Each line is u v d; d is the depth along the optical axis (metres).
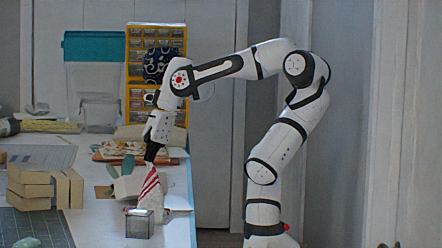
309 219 5.082
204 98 3.817
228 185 6.970
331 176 4.429
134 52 5.441
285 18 6.410
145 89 5.139
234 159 6.915
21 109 6.815
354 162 3.888
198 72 3.713
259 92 6.863
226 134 6.914
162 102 3.839
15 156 4.752
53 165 4.616
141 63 5.294
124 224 3.791
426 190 3.135
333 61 4.438
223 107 6.884
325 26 4.684
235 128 6.882
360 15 3.818
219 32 6.803
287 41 3.672
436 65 3.046
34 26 6.757
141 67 5.194
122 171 4.260
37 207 3.910
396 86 3.448
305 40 5.474
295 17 5.930
